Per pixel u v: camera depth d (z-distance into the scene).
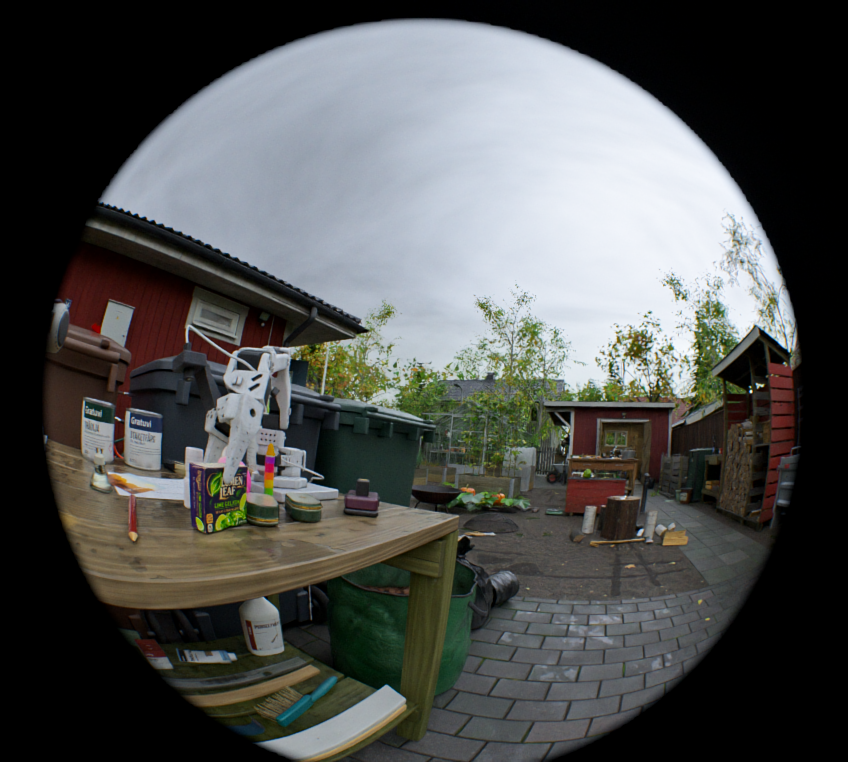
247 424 0.333
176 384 0.747
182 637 0.631
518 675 0.875
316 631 1.153
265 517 0.364
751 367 2.208
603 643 0.982
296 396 1.094
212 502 0.291
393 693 0.516
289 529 0.380
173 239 2.251
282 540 0.330
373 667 0.758
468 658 1.050
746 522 1.898
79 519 0.122
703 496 4.105
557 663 0.920
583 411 10.353
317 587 1.379
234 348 3.786
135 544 0.169
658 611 1.103
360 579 1.185
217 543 0.261
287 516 0.444
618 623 1.140
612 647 0.917
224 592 0.192
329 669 0.625
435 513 0.615
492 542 3.081
